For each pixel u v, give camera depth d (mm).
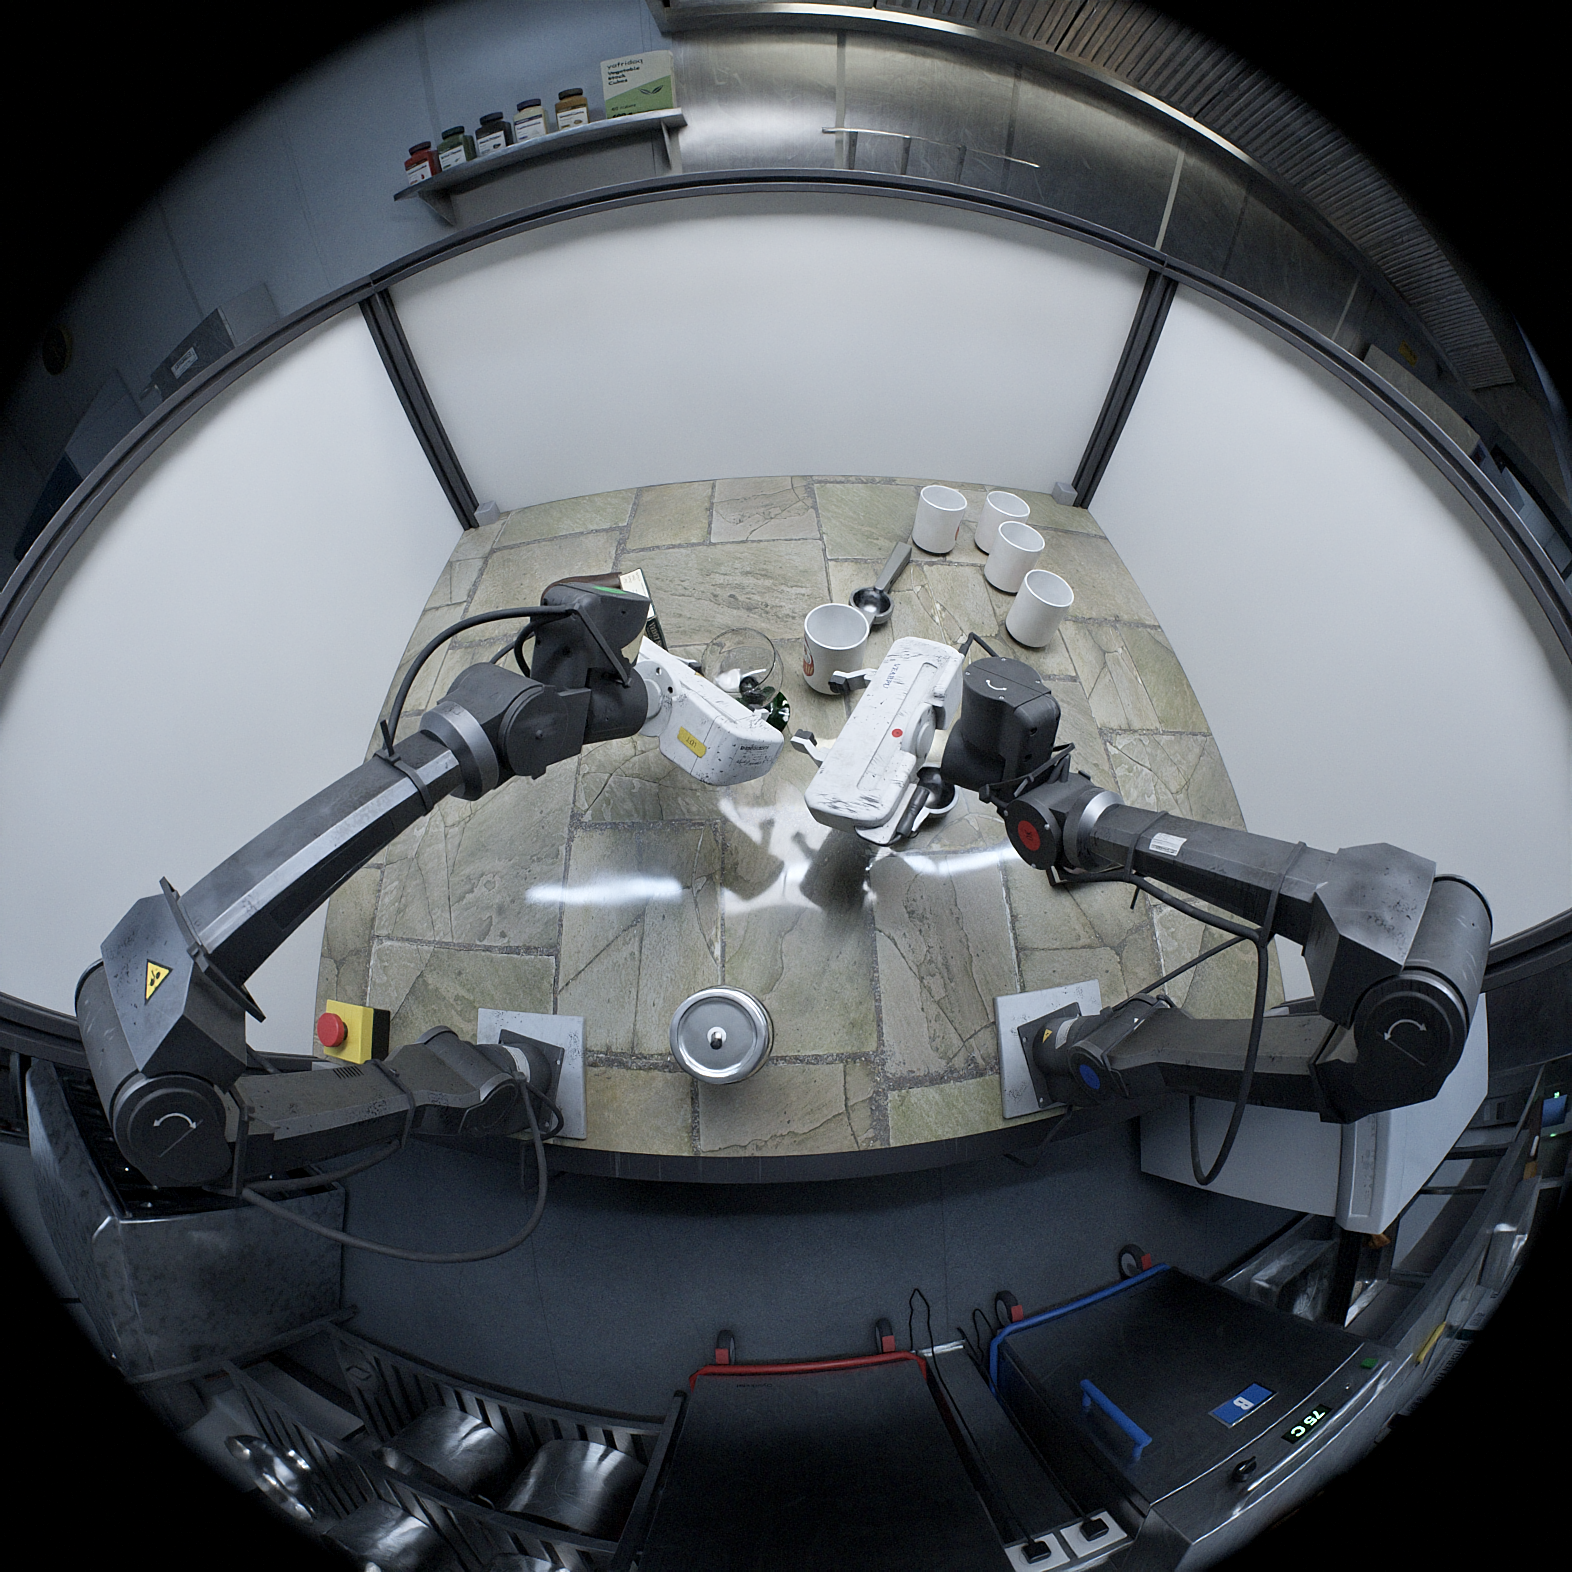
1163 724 626
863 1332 841
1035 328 547
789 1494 293
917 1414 483
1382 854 124
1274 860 168
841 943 513
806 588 725
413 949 505
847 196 375
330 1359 553
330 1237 112
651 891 538
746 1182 414
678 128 562
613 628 296
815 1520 225
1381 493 222
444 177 432
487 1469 337
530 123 382
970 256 448
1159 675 665
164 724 262
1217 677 593
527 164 565
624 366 630
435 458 681
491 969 499
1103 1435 266
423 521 706
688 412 729
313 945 482
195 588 277
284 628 434
